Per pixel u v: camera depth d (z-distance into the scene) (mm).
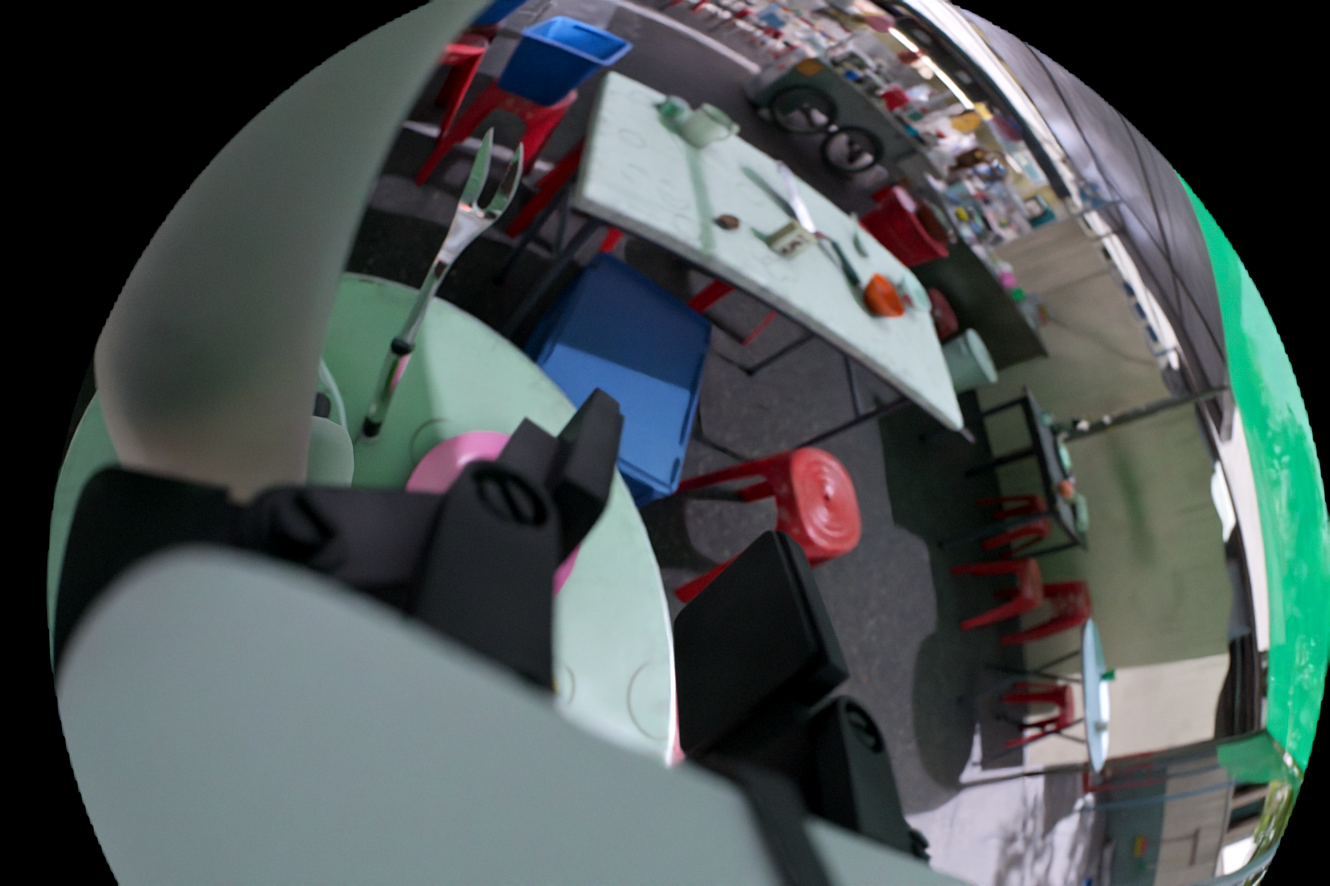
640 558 611
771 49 4214
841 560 2151
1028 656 3417
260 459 51
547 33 900
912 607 2462
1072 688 2885
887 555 2399
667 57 2514
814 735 76
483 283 1365
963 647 2779
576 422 82
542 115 1087
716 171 924
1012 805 3021
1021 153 5150
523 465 71
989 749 2839
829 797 65
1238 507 3052
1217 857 3852
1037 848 3355
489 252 1392
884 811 64
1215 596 2262
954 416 1388
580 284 1179
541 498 58
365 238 1125
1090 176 3136
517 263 1451
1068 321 3267
